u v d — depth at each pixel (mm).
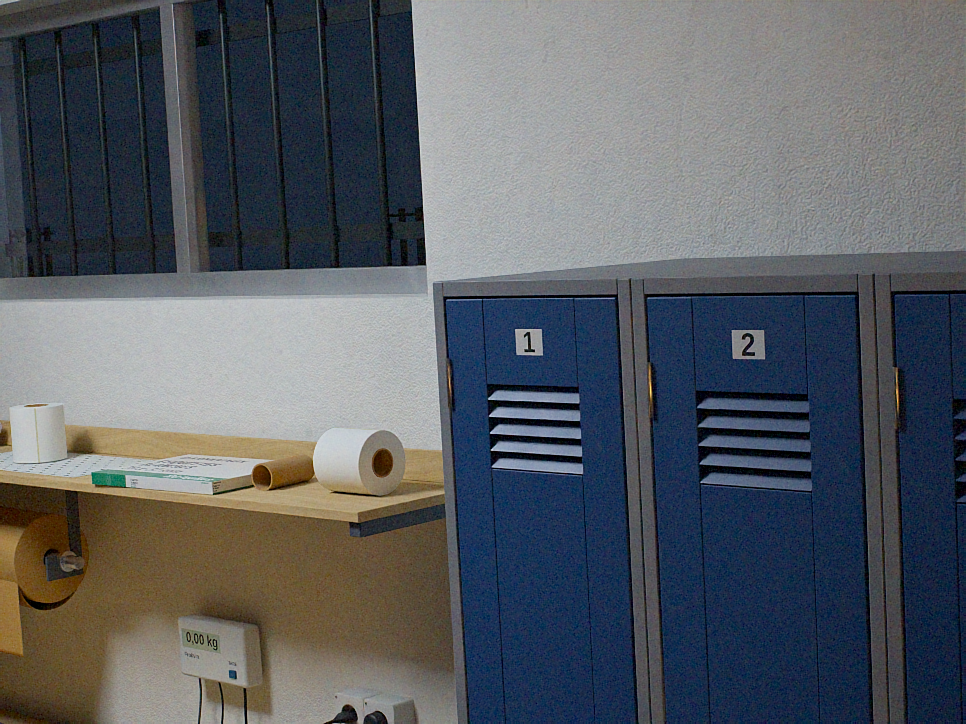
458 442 2144
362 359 2975
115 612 3528
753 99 2408
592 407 1999
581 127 2613
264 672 3232
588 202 2618
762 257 2369
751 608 1880
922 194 2252
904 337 1726
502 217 2734
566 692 2068
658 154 2524
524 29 2667
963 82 2199
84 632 3608
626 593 1992
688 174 2493
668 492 1939
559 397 2035
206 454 3219
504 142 2716
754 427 1856
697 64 2464
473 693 2170
